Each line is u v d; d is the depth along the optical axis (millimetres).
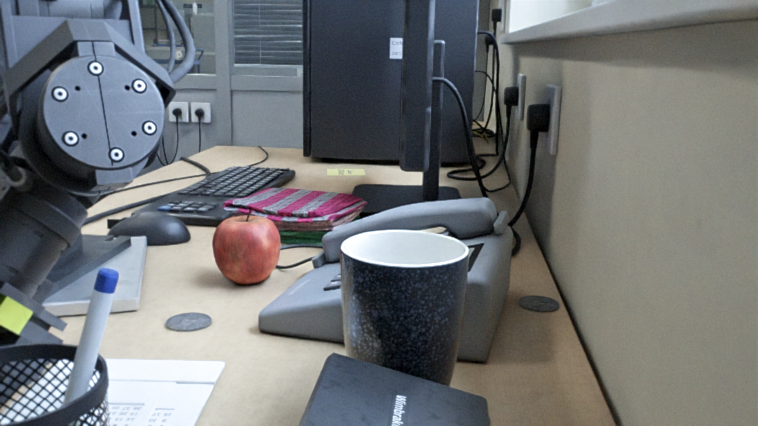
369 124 1471
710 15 308
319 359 559
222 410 478
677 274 403
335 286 611
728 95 340
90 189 372
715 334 343
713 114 359
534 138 908
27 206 403
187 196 1079
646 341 458
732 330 323
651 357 446
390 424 345
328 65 1453
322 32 1440
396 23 1419
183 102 3006
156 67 414
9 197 399
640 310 475
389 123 1466
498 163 1348
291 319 594
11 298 396
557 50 912
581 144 716
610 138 587
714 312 346
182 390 497
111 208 1056
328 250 719
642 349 467
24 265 403
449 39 1414
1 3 385
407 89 819
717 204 348
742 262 316
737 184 325
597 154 636
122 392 493
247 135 3029
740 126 325
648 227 465
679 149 410
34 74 368
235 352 569
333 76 1457
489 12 2789
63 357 341
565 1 1715
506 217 694
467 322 550
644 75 492
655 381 435
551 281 760
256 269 707
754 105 311
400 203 1069
